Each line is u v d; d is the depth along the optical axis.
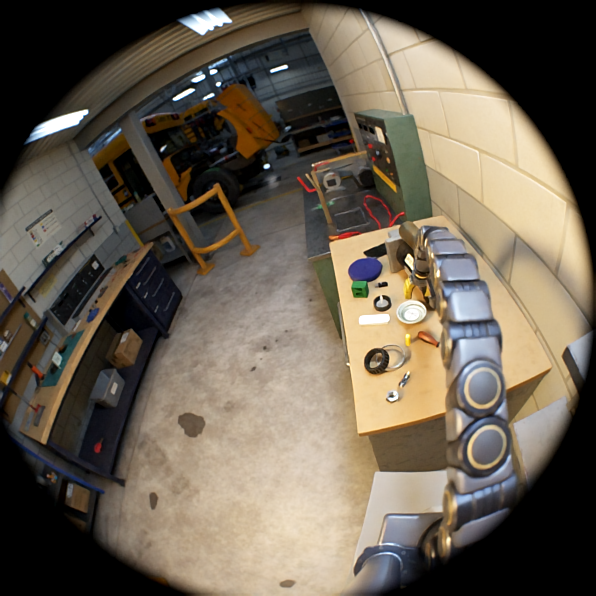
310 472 1.455
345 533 1.084
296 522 1.224
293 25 1.710
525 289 0.592
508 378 0.527
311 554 1.033
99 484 1.735
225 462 1.680
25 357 1.657
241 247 4.035
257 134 4.968
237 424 1.896
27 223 1.839
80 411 2.161
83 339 1.879
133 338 2.747
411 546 0.249
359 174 1.920
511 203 0.543
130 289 2.599
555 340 0.453
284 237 3.765
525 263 0.562
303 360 2.133
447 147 0.804
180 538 1.259
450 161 0.836
